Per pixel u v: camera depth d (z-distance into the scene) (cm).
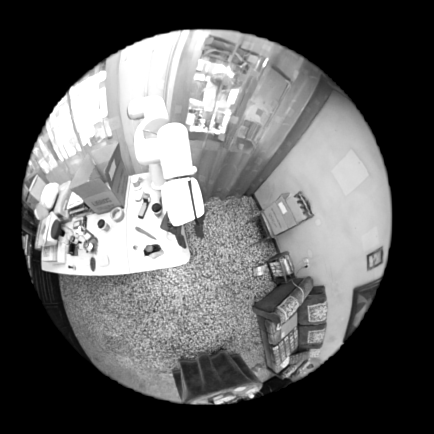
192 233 146.9
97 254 45.6
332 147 47.8
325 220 80.3
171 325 85.7
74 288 54.7
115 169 49.6
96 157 45.6
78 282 63.8
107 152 48.6
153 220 66.9
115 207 58.5
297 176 110.2
